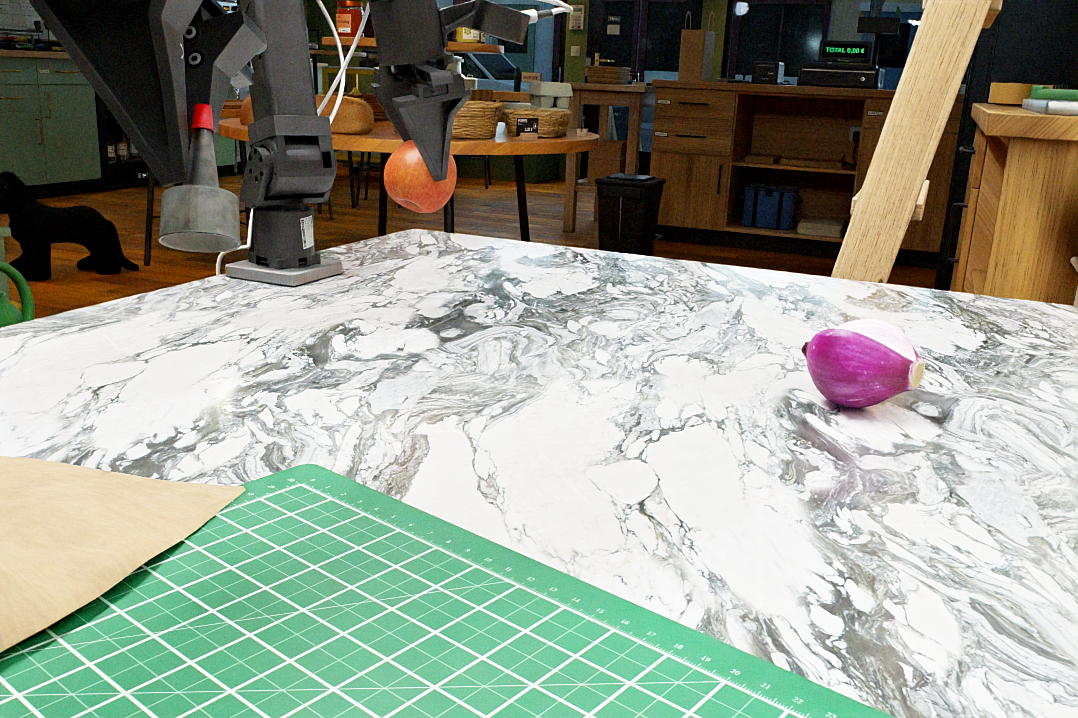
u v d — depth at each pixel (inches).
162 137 14.87
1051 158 65.87
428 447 22.97
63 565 15.69
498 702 13.66
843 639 15.79
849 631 16.03
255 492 19.93
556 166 348.45
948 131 198.59
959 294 42.92
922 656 15.42
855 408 27.13
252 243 175.07
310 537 18.15
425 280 40.88
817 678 14.72
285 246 39.14
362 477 21.14
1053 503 21.41
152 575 16.58
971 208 101.54
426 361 29.66
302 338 31.52
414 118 31.80
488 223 242.86
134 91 14.90
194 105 15.74
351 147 93.48
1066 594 17.53
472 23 32.42
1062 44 110.76
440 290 39.18
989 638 16.01
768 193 220.50
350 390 26.72
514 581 16.92
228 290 37.56
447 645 14.96
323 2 370.97
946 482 22.30
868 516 20.35
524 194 120.96
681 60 221.60
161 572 16.69
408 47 31.53
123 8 14.89
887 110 201.94
